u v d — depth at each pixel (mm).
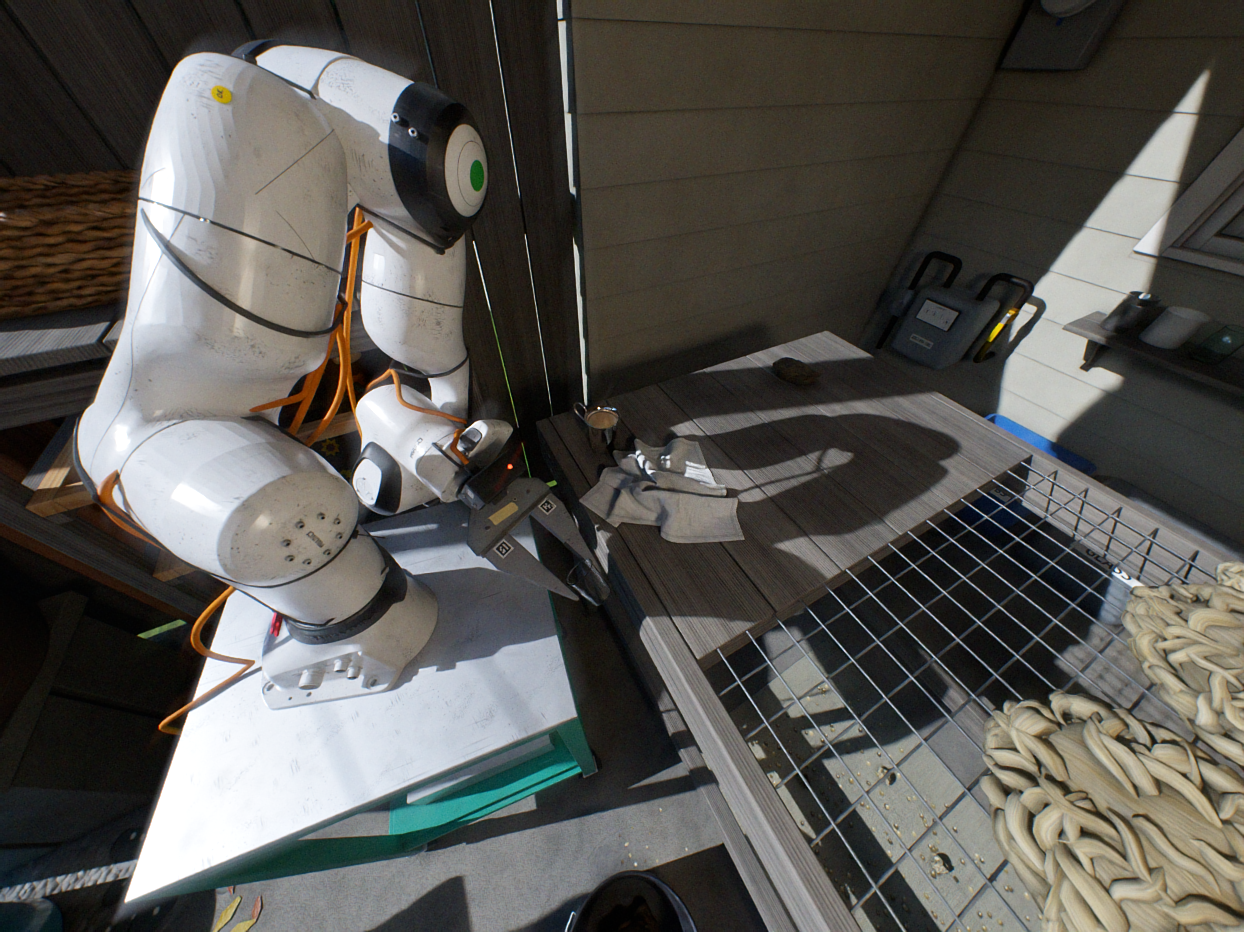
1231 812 344
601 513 669
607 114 951
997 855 984
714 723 461
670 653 515
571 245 1136
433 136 303
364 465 505
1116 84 1213
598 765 1056
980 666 1294
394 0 704
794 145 1236
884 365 1003
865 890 941
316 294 297
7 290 467
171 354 266
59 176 561
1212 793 362
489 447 502
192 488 255
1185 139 1143
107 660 1033
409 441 487
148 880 392
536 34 818
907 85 1285
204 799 435
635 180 1077
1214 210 1144
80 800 900
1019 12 1305
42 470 578
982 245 1614
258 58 305
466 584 614
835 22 1054
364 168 318
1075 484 744
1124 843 330
